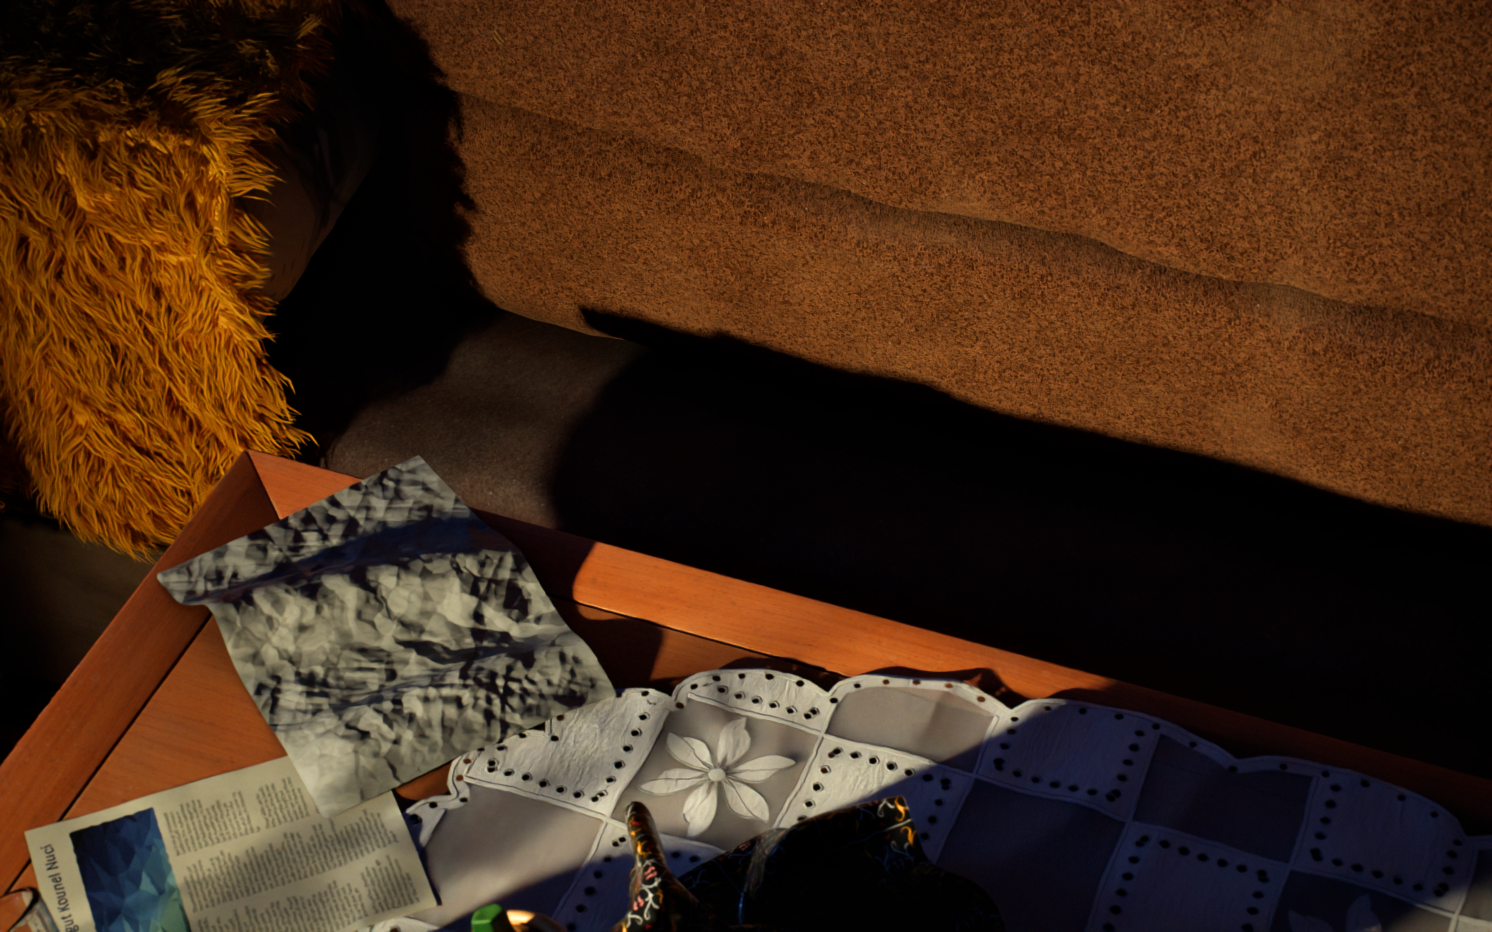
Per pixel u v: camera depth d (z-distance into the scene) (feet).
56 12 6.843
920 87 6.239
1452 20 5.728
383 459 6.989
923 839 5.489
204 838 5.548
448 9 6.694
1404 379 6.192
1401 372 6.183
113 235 6.537
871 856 5.192
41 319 6.732
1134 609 6.540
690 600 5.991
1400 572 6.603
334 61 7.191
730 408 7.073
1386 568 6.613
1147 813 5.526
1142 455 6.714
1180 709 5.733
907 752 5.652
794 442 6.989
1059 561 6.654
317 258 7.558
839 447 6.968
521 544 6.128
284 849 5.521
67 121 6.478
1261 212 6.075
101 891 5.459
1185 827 5.497
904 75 6.241
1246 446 6.548
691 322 6.970
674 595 6.003
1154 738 5.663
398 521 6.176
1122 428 6.647
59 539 7.535
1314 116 5.930
